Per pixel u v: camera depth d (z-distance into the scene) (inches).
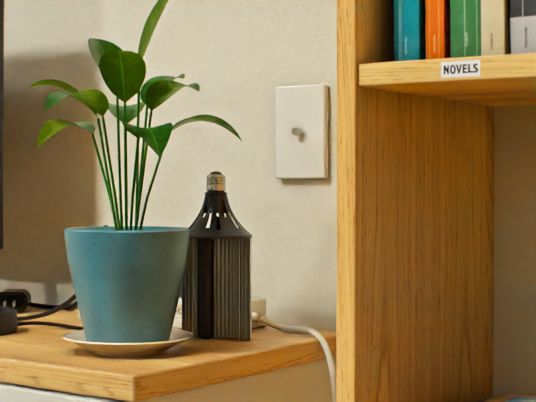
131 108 48.78
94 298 44.61
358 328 39.58
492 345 49.14
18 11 67.32
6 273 68.08
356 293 39.45
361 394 39.80
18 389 43.50
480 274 48.00
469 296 47.11
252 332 52.58
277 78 56.62
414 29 39.69
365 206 39.91
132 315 44.51
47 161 65.96
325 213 55.09
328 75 54.91
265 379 47.69
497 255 49.05
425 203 43.72
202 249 49.84
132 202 45.56
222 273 50.99
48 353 45.59
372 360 40.42
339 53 39.63
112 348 44.24
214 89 58.89
